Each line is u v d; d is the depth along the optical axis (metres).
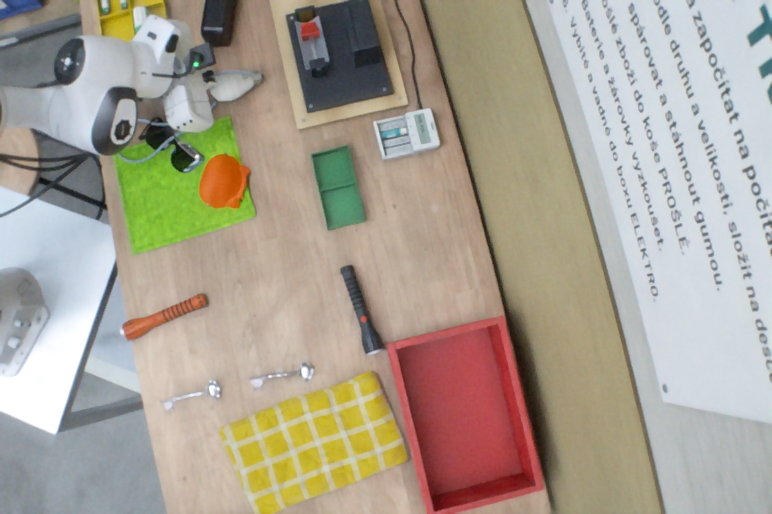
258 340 1.176
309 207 1.210
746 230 0.396
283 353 1.173
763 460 0.433
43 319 1.224
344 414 1.151
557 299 0.872
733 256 0.418
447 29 1.139
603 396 0.763
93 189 2.123
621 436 0.726
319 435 1.146
